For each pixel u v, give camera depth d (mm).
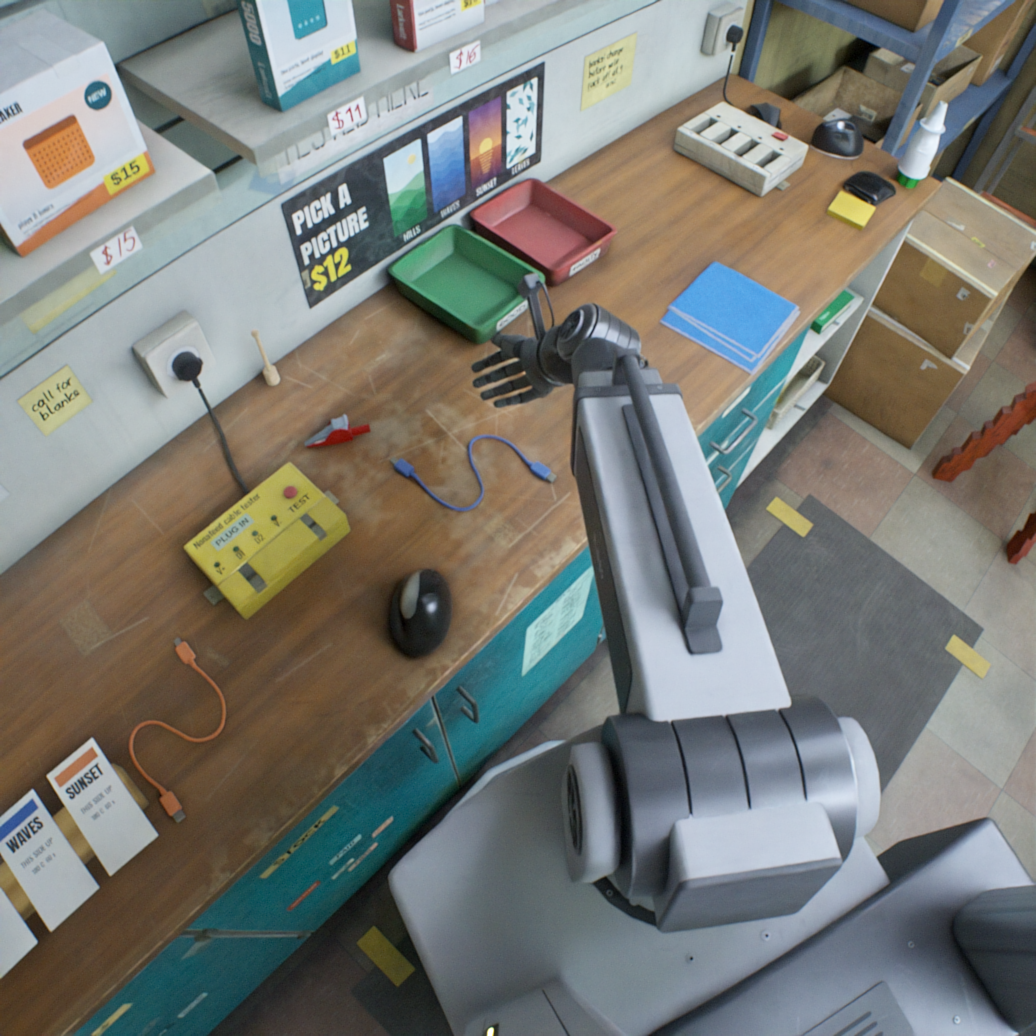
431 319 1196
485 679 1087
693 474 592
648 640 484
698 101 1534
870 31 1375
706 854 386
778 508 1937
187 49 681
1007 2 1484
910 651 1747
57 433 910
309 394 1121
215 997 1120
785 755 415
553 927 533
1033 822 1546
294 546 947
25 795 828
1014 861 541
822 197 1380
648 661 473
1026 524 1811
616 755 438
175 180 571
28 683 896
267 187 918
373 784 997
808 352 1656
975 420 2102
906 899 529
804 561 1864
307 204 991
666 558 529
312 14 570
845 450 2036
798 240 1312
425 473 1055
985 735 1647
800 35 1764
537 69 1144
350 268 1140
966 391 2156
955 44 1382
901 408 1962
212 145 817
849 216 1336
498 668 1103
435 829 569
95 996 726
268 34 553
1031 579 1848
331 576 978
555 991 440
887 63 1895
